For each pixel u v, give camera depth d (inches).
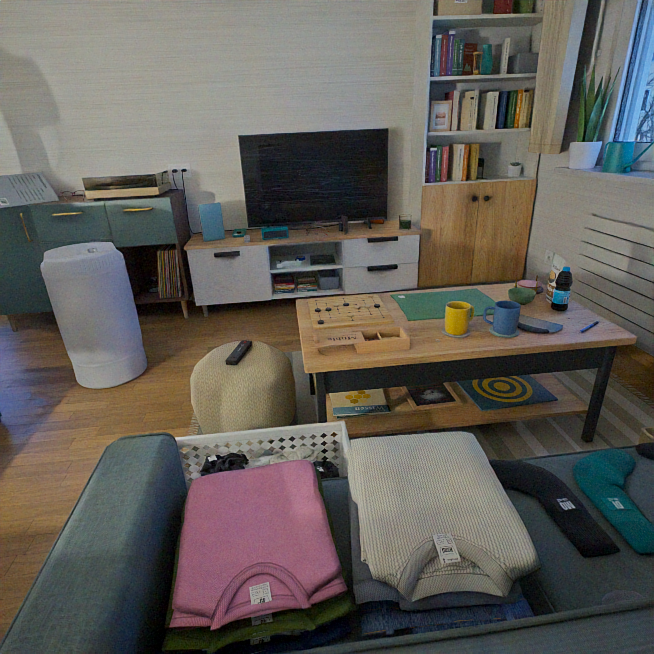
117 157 112.33
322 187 114.09
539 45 97.32
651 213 80.82
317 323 63.48
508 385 69.92
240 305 123.69
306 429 55.43
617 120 88.16
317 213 116.64
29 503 58.75
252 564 26.53
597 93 88.50
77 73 104.21
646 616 10.52
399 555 25.33
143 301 112.14
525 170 117.94
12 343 106.52
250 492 31.72
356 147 111.03
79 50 102.45
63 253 81.65
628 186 85.61
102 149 111.24
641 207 82.94
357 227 119.25
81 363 82.54
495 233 118.85
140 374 88.96
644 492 34.49
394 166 120.41
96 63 103.81
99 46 102.55
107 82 105.57
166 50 104.23
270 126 113.17
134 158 112.84
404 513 27.61
